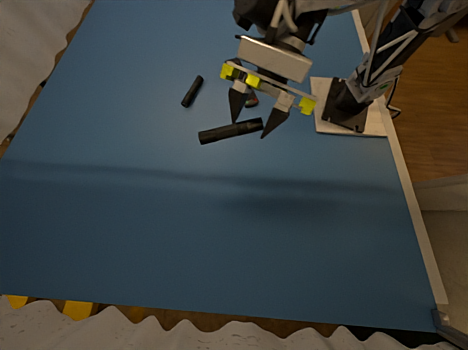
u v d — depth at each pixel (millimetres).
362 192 464
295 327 980
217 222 433
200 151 503
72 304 942
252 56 210
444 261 467
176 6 750
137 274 391
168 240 417
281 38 235
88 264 397
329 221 436
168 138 517
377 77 376
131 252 407
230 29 698
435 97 1586
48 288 380
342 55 651
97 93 575
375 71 402
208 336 344
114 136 518
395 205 452
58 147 503
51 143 507
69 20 671
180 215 438
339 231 428
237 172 481
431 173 1320
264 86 274
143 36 678
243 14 198
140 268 396
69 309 934
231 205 448
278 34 222
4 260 399
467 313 416
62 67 616
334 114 530
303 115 551
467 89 1624
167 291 380
